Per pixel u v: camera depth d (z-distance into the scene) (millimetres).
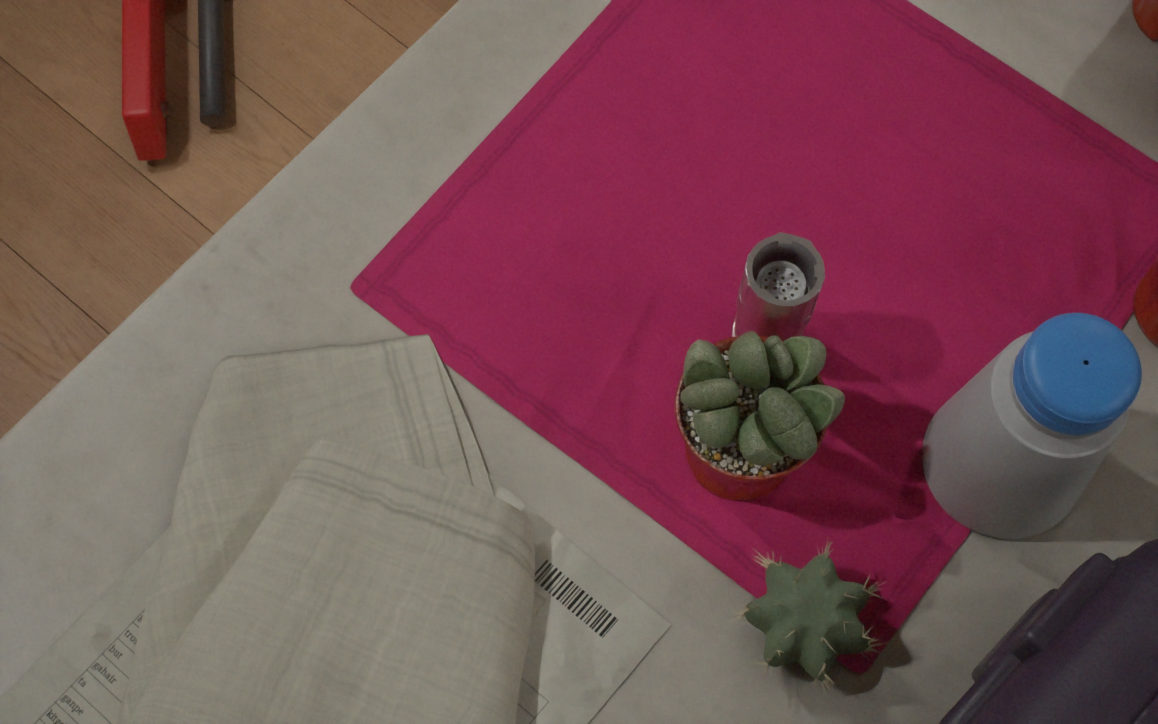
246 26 1755
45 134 1706
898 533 606
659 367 630
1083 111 674
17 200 1678
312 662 564
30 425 621
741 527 607
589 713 582
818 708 584
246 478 602
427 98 674
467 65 680
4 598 597
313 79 1732
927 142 667
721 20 688
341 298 641
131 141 1648
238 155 1698
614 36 685
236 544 593
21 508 609
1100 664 483
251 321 637
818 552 592
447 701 561
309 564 578
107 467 615
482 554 578
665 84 676
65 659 588
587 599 597
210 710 542
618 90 675
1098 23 689
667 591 599
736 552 603
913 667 589
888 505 610
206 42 1707
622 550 604
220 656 553
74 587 598
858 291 642
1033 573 602
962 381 629
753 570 601
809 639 562
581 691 585
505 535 584
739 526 607
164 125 1678
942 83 677
